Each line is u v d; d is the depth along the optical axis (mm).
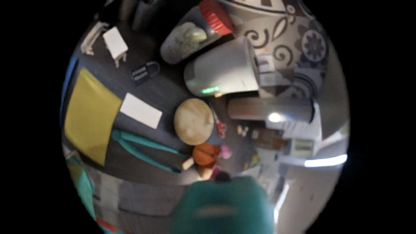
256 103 419
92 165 80
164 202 1077
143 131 219
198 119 235
